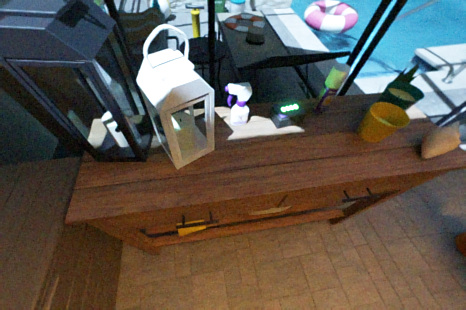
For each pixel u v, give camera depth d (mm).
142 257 1183
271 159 644
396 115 666
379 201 939
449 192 1468
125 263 1163
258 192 577
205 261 1177
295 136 701
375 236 1278
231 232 1113
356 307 1069
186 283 1113
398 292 1114
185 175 606
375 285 1128
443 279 1157
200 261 1177
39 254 651
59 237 695
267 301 1074
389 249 1236
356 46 825
